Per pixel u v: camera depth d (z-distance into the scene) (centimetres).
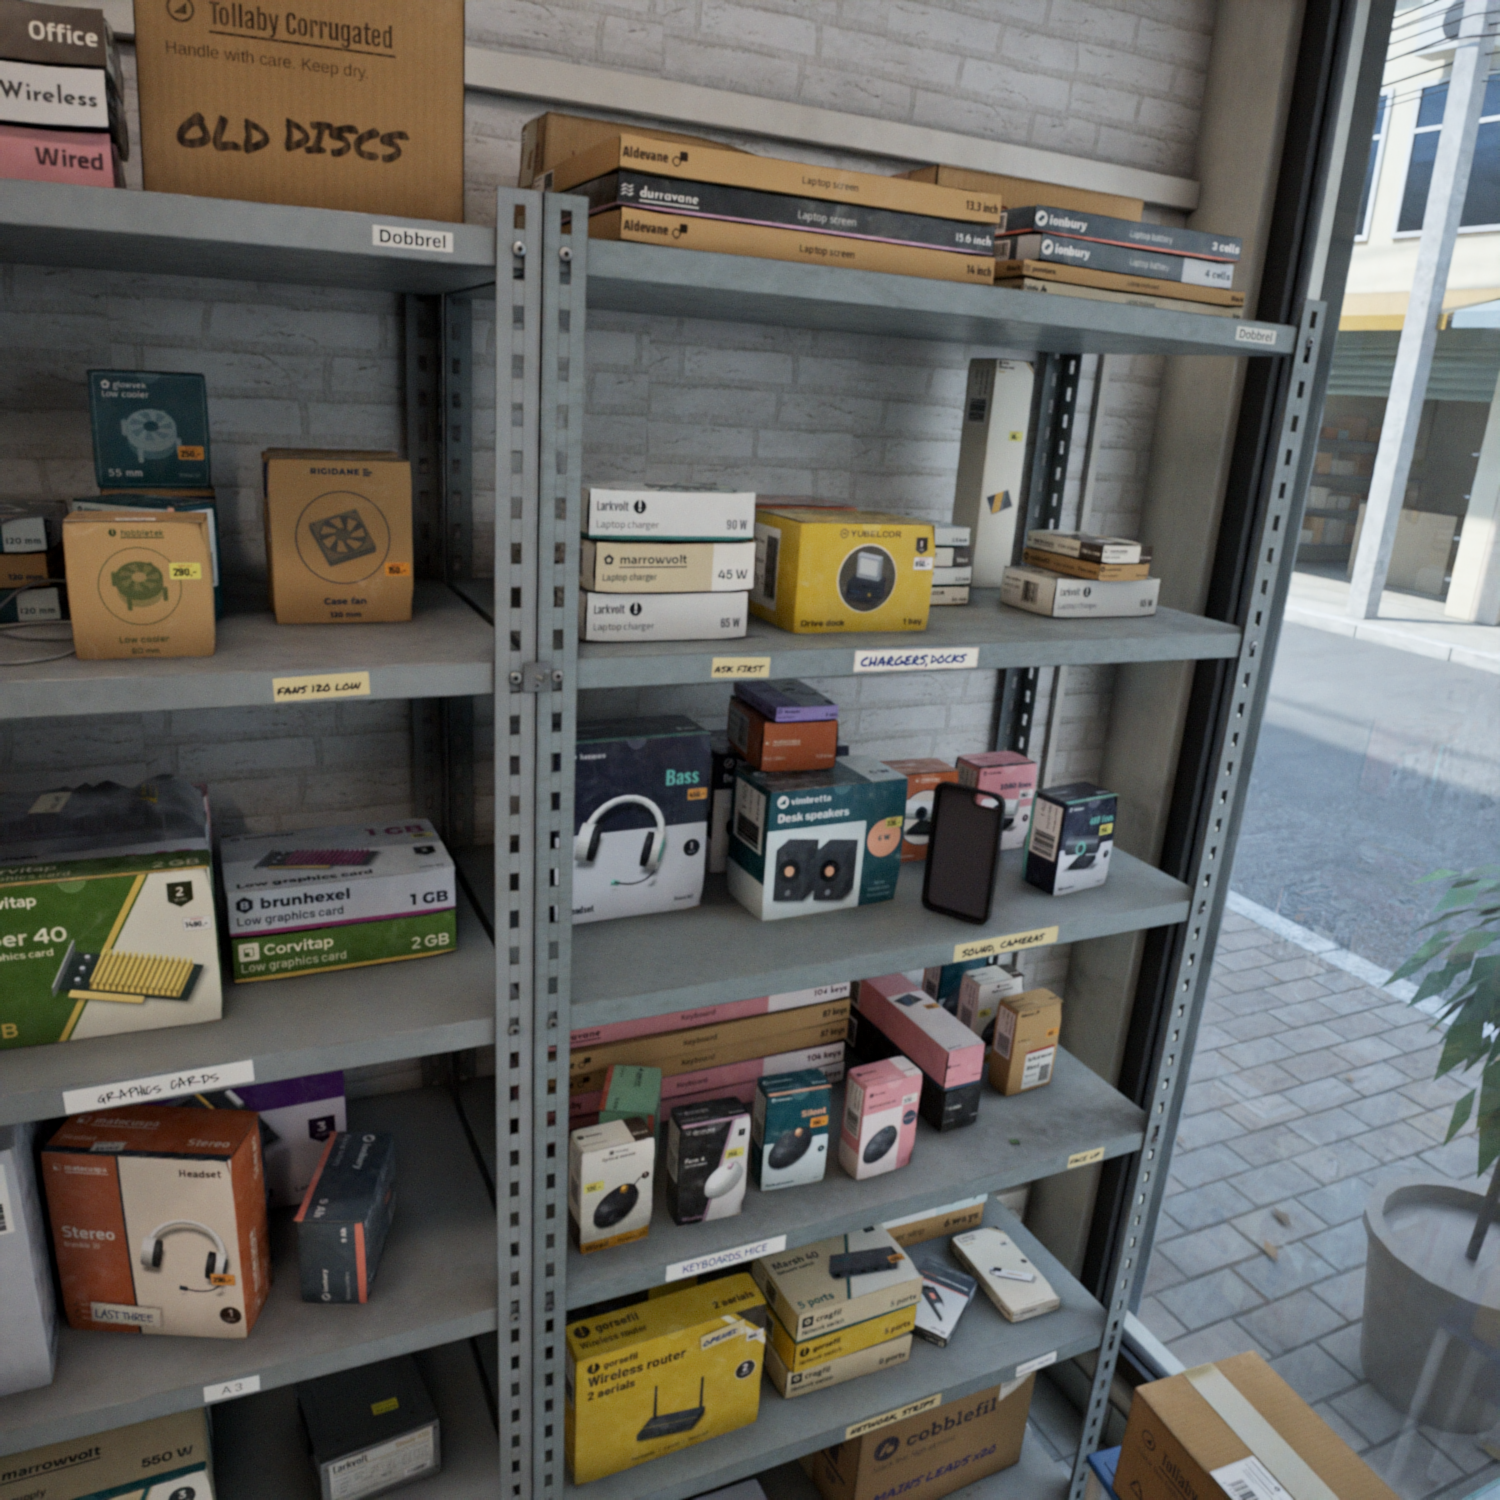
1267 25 154.7
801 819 132.7
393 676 97.2
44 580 102.4
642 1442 142.0
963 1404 174.4
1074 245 119.4
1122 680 190.1
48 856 106.2
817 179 101.2
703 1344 141.4
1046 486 172.6
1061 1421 209.0
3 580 101.4
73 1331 113.7
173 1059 100.4
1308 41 152.0
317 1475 138.3
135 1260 111.2
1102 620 139.9
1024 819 161.1
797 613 119.2
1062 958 206.2
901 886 147.0
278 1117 129.8
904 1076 143.7
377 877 116.1
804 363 152.2
